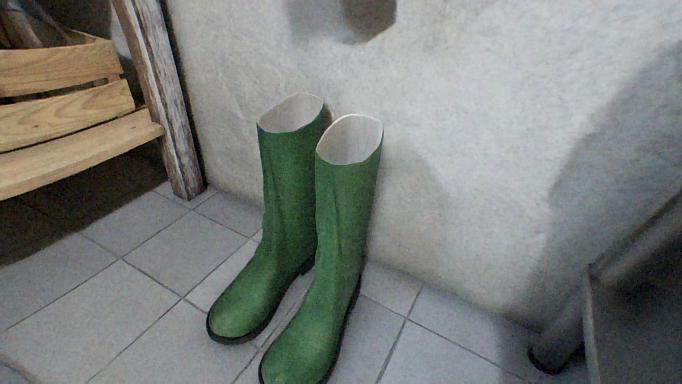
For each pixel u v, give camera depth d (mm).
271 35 638
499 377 601
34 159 694
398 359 617
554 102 465
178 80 799
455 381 592
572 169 494
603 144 464
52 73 719
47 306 696
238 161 883
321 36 587
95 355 618
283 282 704
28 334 656
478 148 545
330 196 492
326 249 558
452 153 571
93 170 1062
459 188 596
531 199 543
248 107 764
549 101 467
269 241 663
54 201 943
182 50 784
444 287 730
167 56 757
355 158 587
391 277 760
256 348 630
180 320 669
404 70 543
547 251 573
